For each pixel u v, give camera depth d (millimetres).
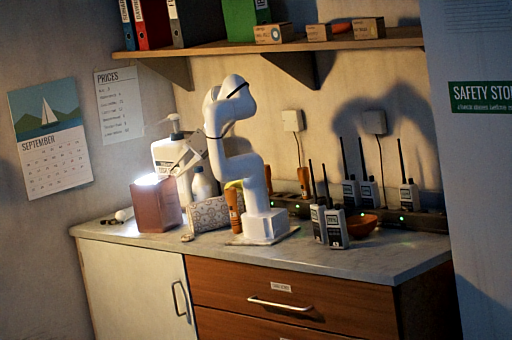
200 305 4118
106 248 4453
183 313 4170
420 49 3580
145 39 4547
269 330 3855
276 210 3986
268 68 4464
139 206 4308
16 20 4422
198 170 4322
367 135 4175
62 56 4563
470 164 3292
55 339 4601
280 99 4460
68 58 4581
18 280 4479
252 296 3849
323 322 3648
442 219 3677
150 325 4368
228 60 4622
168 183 4305
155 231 4297
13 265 4462
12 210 4448
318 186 4406
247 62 4543
